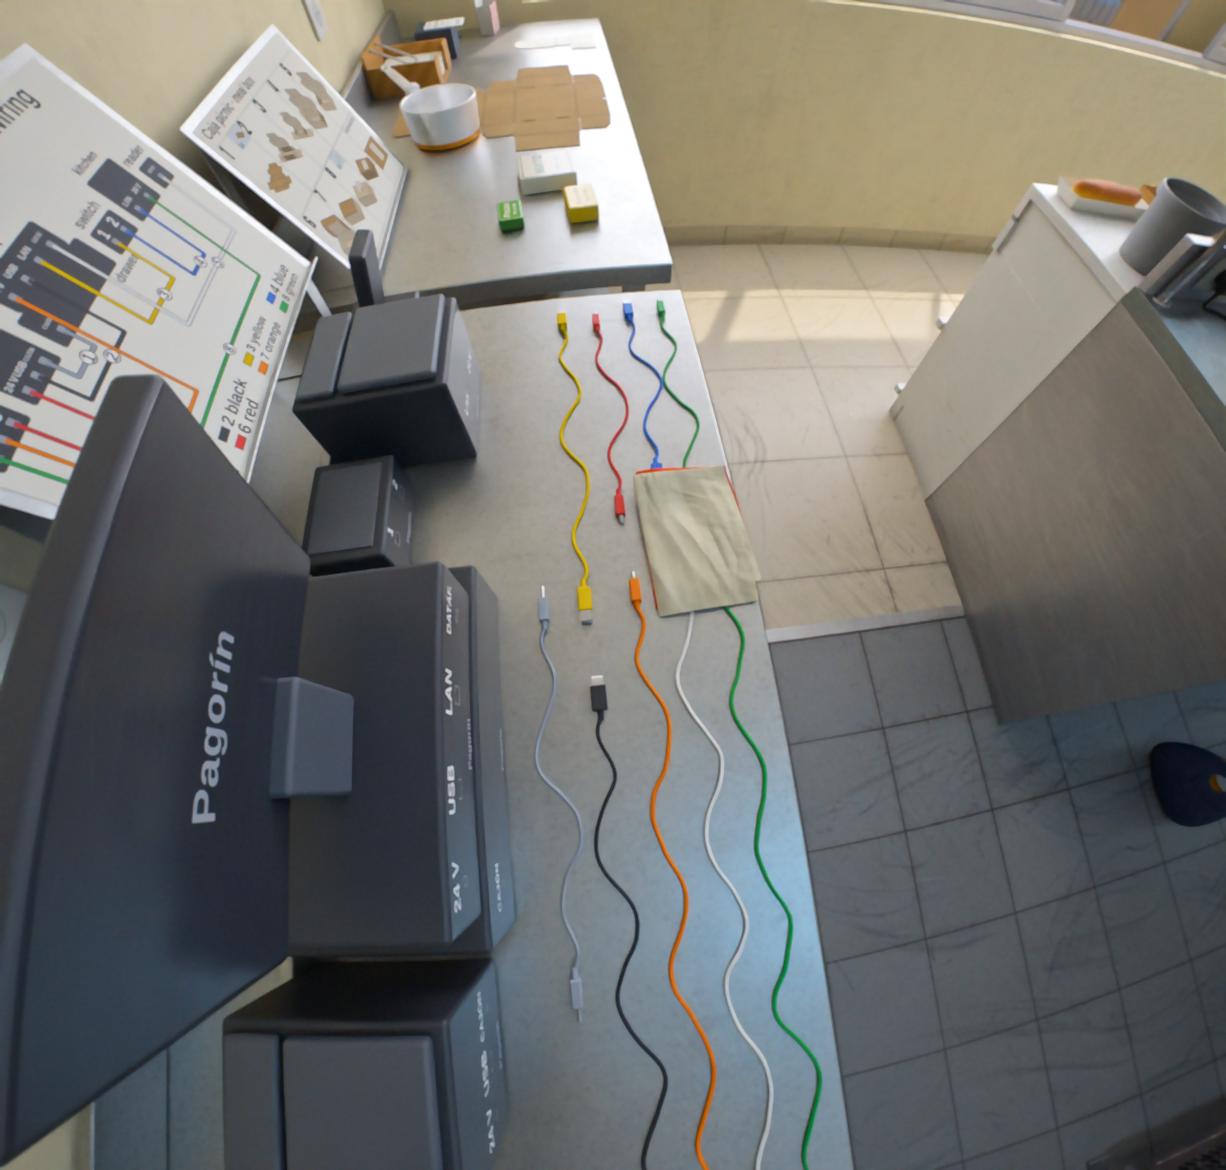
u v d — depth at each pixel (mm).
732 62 1414
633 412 617
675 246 2113
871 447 1693
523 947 407
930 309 1990
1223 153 1596
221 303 420
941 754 1312
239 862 200
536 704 488
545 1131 349
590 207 753
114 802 131
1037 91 1464
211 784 187
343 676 331
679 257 2081
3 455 253
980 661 1404
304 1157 237
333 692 298
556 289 755
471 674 408
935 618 1459
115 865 128
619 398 626
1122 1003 1043
